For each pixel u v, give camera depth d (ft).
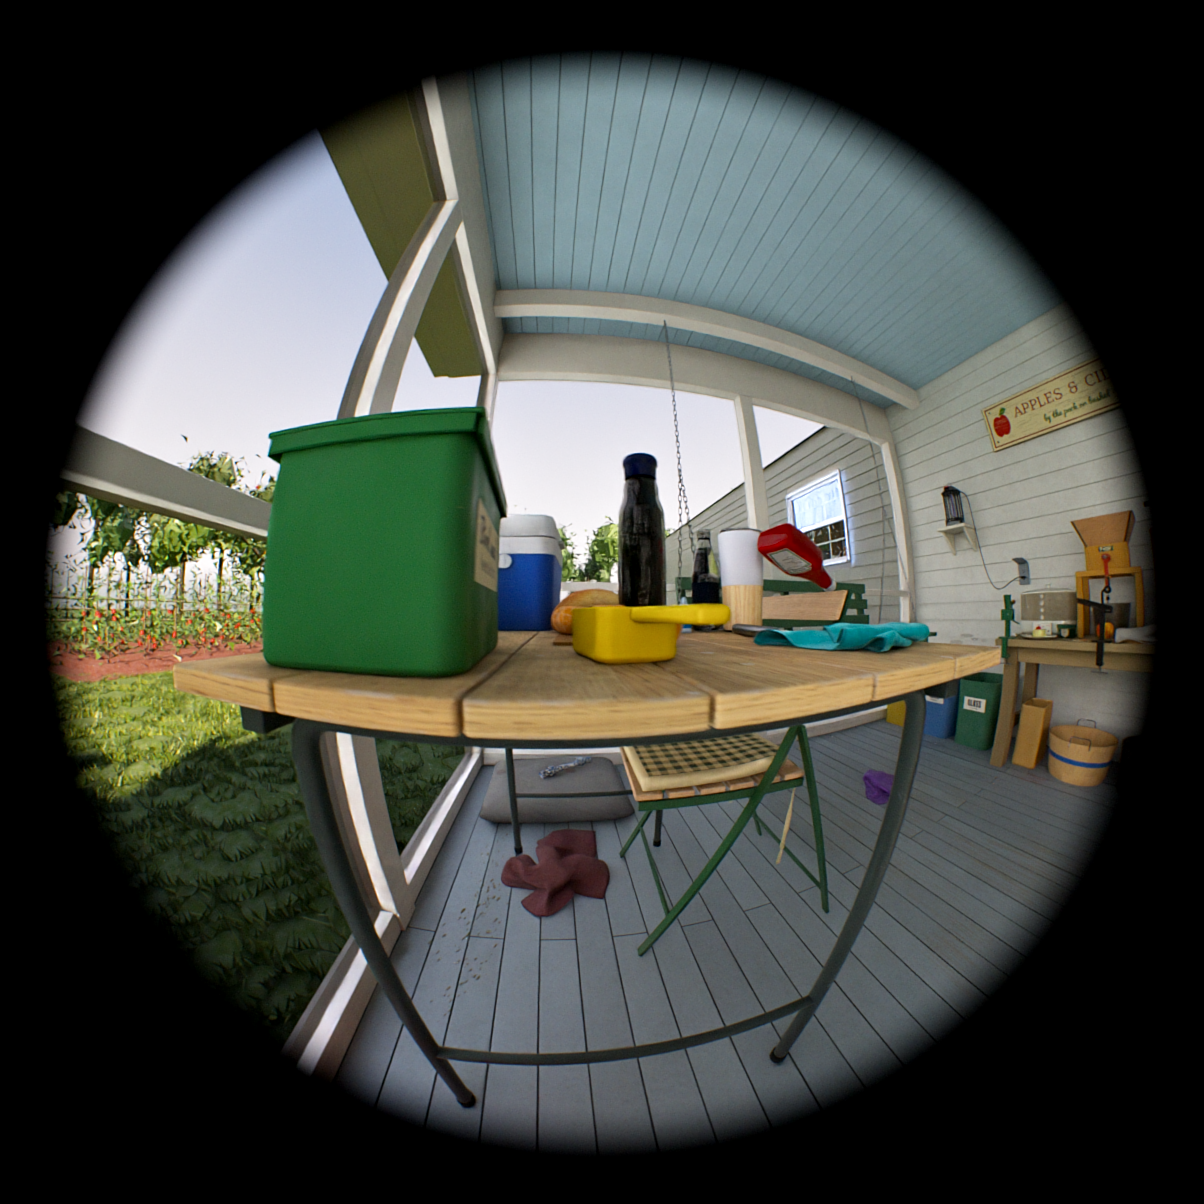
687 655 0.947
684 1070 0.719
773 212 2.369
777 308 4.241
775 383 5.931
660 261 3.626
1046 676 2.810
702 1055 0.797
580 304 4.290
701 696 0.483
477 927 1.830
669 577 27.017
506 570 2.243
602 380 5.681
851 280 3.111
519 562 2.247
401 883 1.805
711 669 0.698
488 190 2.228
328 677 0.484
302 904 1.752
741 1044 0.820
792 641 1.048
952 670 0.564
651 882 2.507
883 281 2.867
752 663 0.755
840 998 0.925
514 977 1.396
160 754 2.873
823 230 2.405
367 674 0.549
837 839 2.642
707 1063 0.742
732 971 1.388
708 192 2.277
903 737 0.760
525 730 0.451
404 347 1.941
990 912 0.944
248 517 0.919
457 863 2.611
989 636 4.151
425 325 4.527
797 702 0.500
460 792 3.789
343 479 0.532
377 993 0.998
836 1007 0.873
